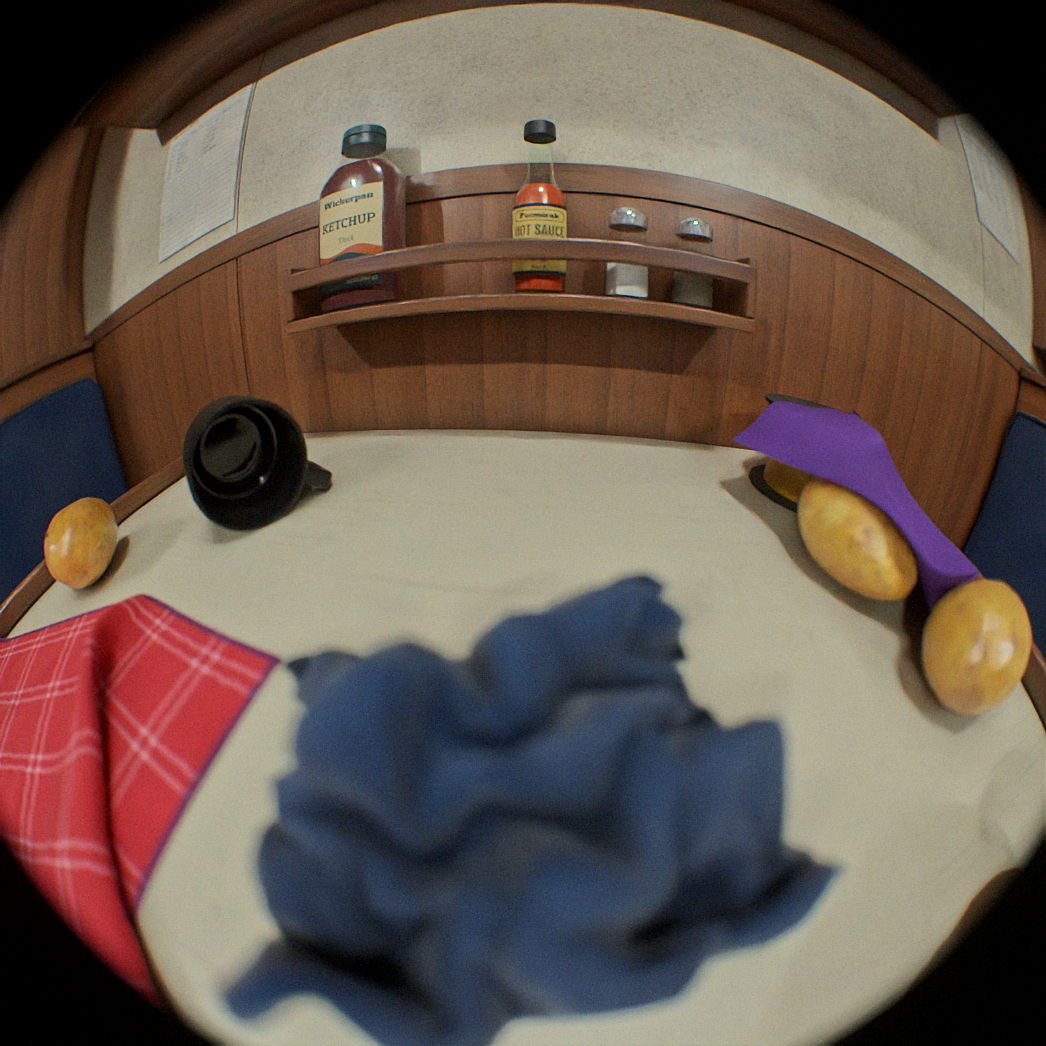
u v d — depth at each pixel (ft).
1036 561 0.575
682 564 0.647
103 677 0.318
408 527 0.752
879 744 0.284
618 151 0.753
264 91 0.520
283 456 0.859
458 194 0.879
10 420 0.561
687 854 0.193
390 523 0.765
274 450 0.878
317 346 1.191
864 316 0.861
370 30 0.406
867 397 1.015
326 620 0.521
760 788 0.223
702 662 0.458
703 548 0.688
